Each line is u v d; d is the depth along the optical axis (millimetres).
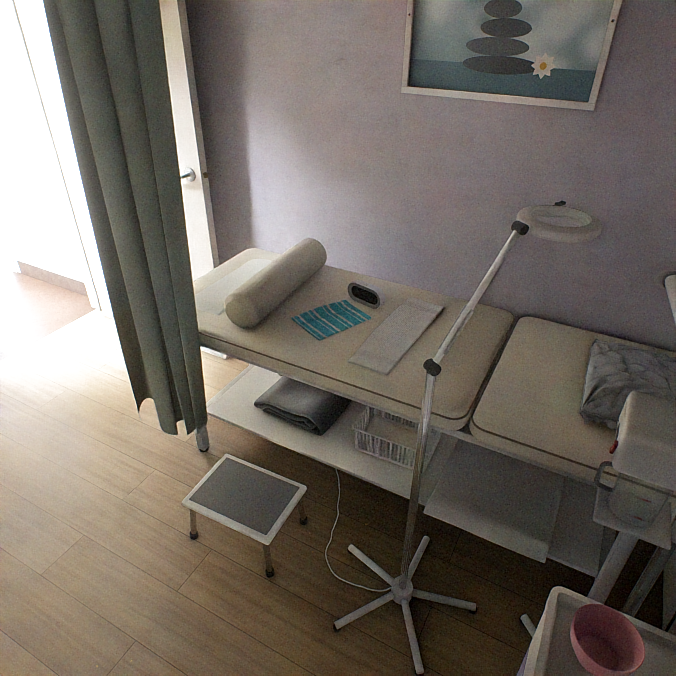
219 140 2285
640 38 1434
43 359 2819
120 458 2233
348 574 1800
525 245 1867
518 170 1754
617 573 1483
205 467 2195
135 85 1253
